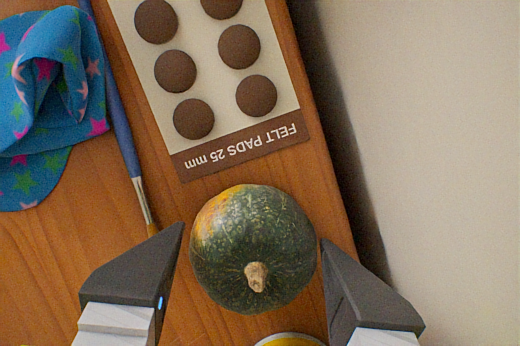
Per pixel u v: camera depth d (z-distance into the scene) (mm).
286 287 160
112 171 198
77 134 181
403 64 113
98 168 198
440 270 137
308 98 191
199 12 181
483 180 89
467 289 118
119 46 185
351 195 275
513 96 69
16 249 208
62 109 178
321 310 214
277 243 155
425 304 170
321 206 202
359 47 150
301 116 191
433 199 122
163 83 184
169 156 196
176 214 203
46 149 187
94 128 181
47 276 211
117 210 203
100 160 197
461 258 115
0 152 175
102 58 175
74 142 185
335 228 204
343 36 167
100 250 208
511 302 93
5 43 181
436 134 106
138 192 192
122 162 197
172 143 194
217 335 218
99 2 181
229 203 162
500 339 106
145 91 188
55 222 204
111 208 203
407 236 165
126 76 188
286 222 157
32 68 147
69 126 177
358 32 145
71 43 151
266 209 158
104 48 182
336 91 217
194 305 214
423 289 166
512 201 80
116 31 184
